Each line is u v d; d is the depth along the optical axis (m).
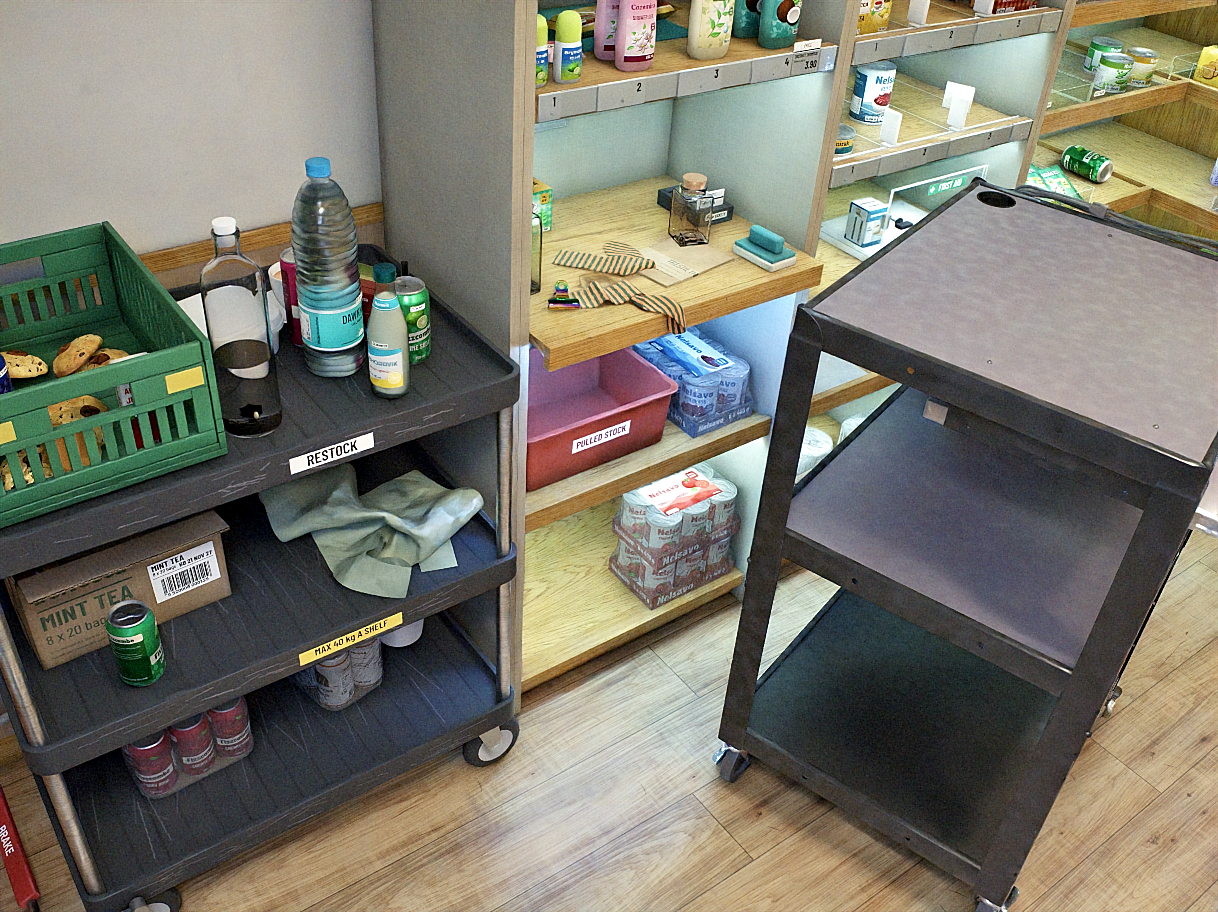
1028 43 2.262
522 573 2.065
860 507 1.840
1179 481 1.334
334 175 1.902
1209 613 2.682
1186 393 1.457
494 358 1.694
